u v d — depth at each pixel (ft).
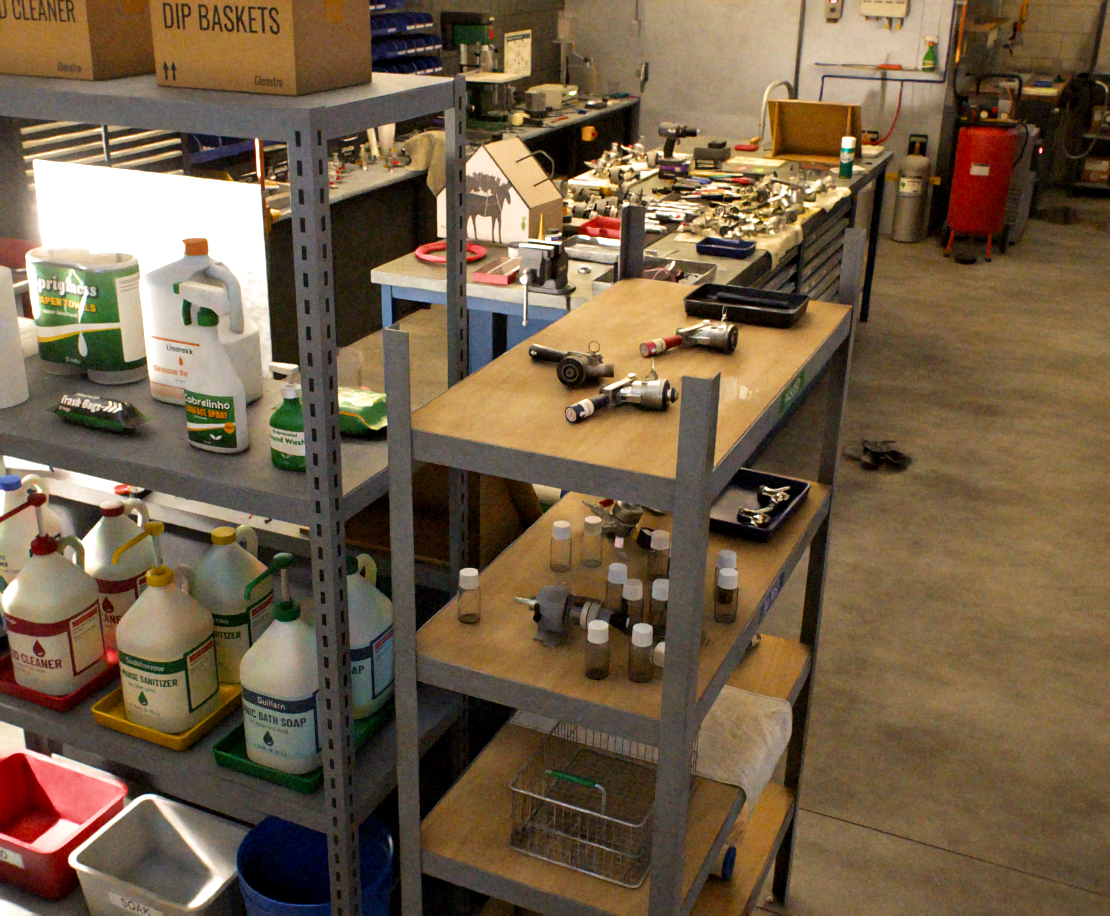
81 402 7.081
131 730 7.593
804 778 10.879
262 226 8.793
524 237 15.294
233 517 8.625
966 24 28.305
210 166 19.657
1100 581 14.182
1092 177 33.833
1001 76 27.294
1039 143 28.132
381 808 9.097
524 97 30.219
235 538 8.027
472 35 25.515
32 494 7.753
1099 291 25.357
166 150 16.834
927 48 28.082
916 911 9.428
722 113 30.224
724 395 6.274
